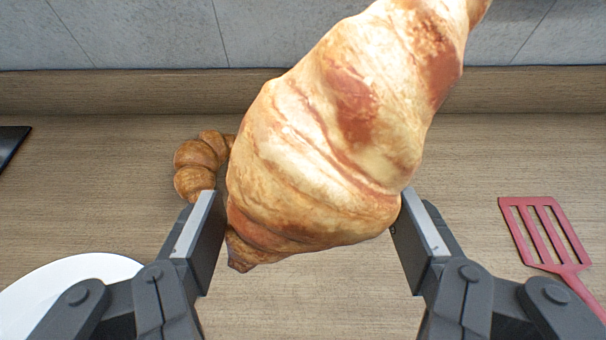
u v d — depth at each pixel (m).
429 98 0.074
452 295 0.069
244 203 0.086
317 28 0.345
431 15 0.065
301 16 0.332
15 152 0.426
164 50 0.375
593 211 0.353
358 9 0.324
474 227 0.346
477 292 0.070
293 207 0.078
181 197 0.380
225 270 0.326
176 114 0.463
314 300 0.307
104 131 0.447
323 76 0.074
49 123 0.460
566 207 0.357
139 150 0.425
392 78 0.069
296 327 0.293
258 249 0.111
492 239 0.338
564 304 0.066
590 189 0.370
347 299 0.306
